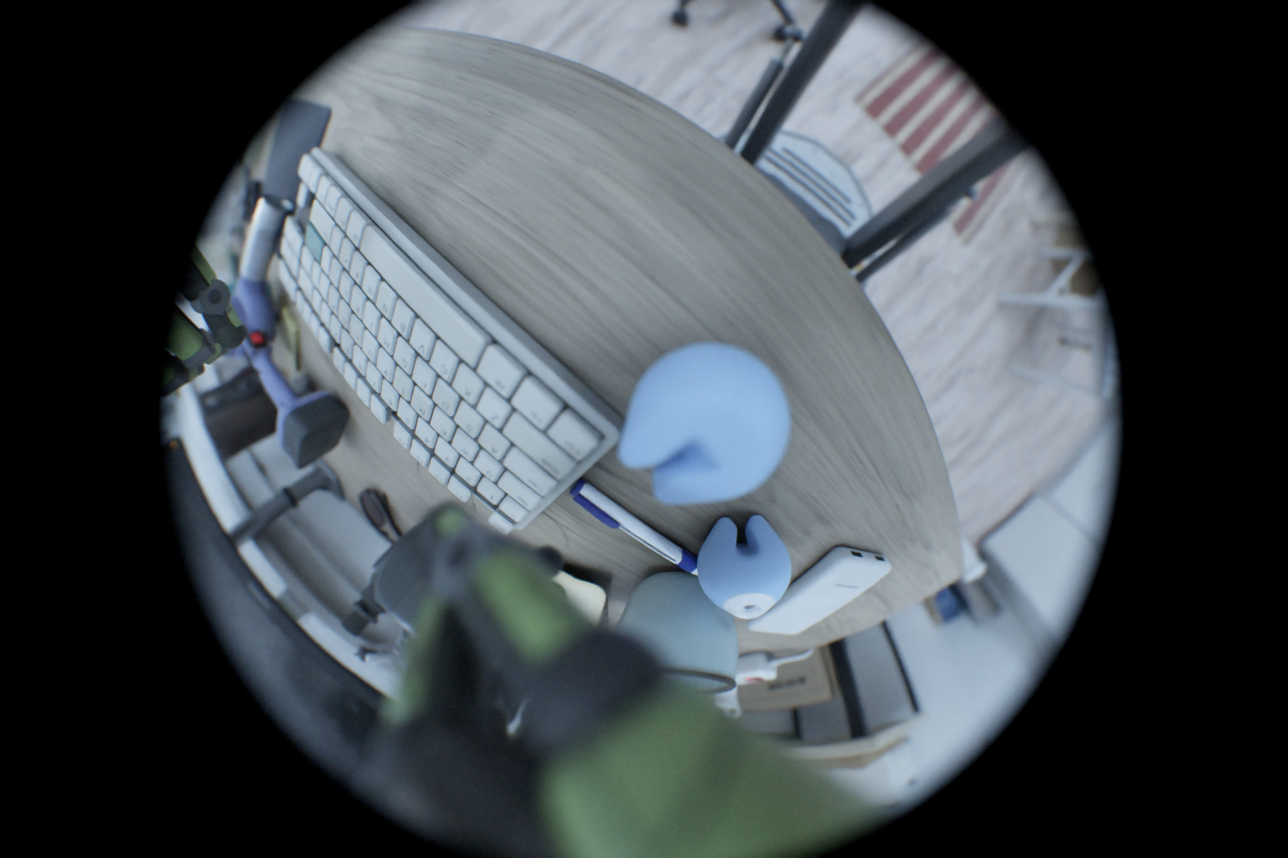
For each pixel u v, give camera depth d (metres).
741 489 0.079
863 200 0.349
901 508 0.130
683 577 0.171
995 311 0.475
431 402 0.120
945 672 0.317
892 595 0.177
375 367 0.118
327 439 0.176
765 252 0.089
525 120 0.073
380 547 0.340
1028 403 0.540
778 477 0.135
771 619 0.184
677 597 0.150
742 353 0.076
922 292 0.559
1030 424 0.567
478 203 0.094
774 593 0.113
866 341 0.095
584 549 0.197
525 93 0.065
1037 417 0.538
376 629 0.240
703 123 0.487
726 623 0.143
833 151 0.445
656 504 0.159
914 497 0.124
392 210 0.097
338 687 0.089
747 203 0.081
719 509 0.153
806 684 0.294
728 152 0.072
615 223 0.093
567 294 0.111
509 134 0.076
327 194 0.070
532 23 0.298
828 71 0.299
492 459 0.129
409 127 0.071
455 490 0.146
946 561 0.146
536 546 0.210
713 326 0.107
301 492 0.235
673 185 0.083
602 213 0.092
